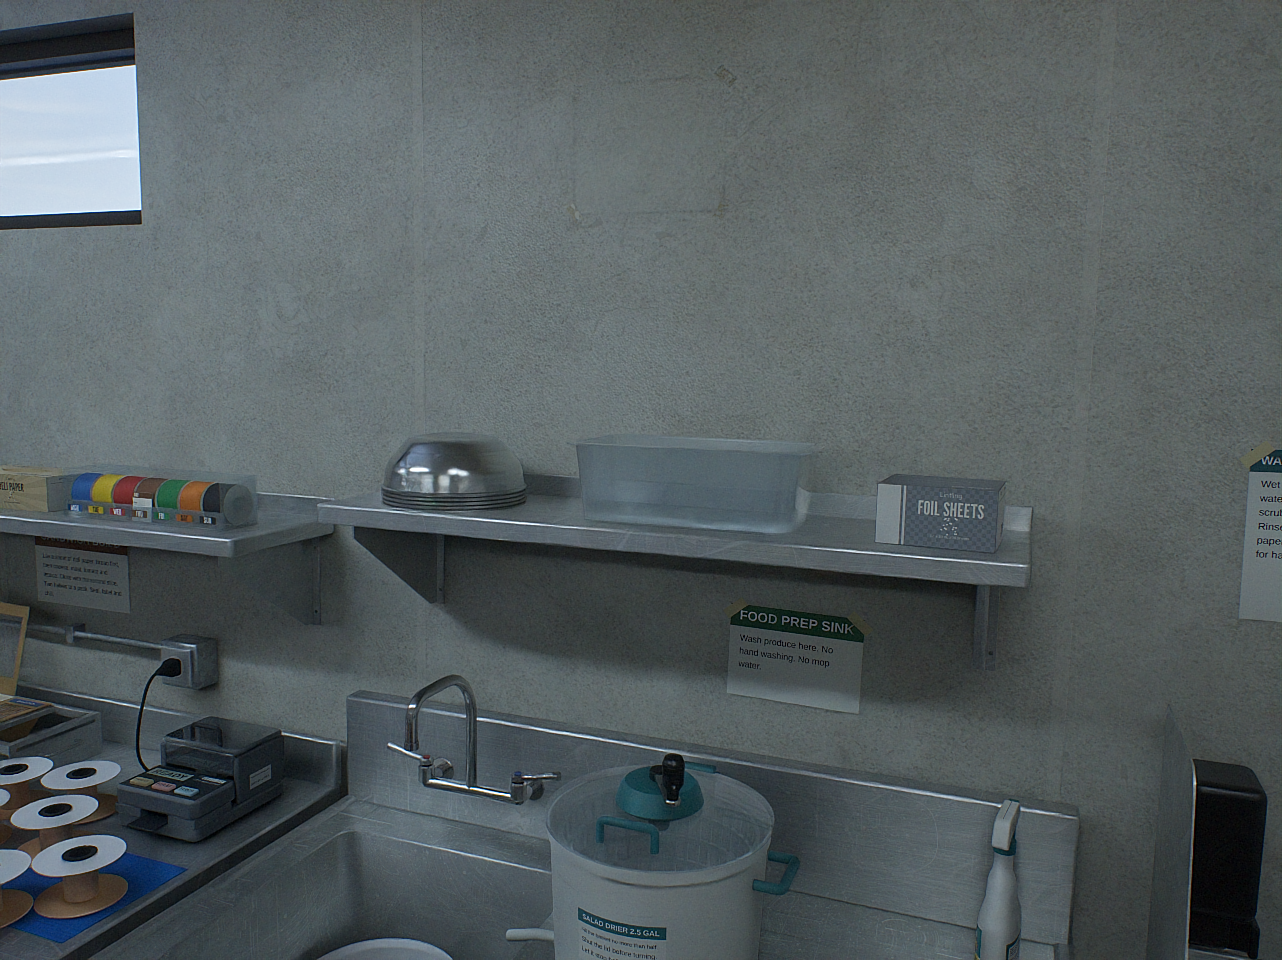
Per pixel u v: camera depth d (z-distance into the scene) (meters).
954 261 1.638
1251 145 1.473
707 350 1.804
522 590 1.993
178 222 2.205
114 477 2.069
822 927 1.669
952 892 1.677
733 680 1.848
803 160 1.707
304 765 2.184
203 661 2.251
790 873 1.420
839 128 1.681
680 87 1.770
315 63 2.036
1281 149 1.461
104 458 2.359
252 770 2.018
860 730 1.777
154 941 1.594
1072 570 1.622
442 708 2.024
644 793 1.440
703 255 1.788
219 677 2.303
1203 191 1.501
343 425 2.105
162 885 1.753
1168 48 1.498
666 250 1.811
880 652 1.749
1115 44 1.522
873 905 1.728
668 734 1.912
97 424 2.356
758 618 1.818
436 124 1.951
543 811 1.946
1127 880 1.643
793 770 1.756
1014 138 1.586
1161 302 1.537
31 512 2.116
